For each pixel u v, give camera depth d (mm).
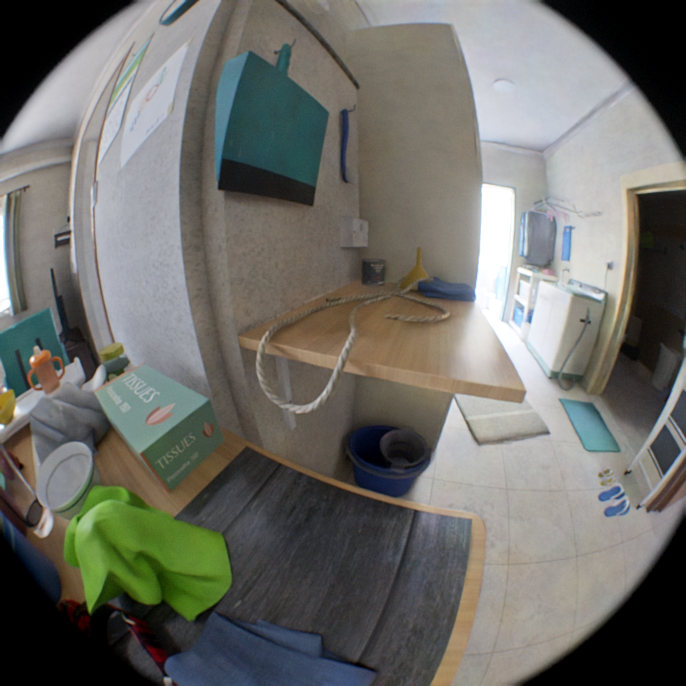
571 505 543
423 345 298
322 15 269
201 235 294
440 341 310
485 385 209
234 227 288
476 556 132
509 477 838
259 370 284
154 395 254
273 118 238
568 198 1527
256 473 242
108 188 350
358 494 221
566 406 1195
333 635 79
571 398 1274
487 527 634
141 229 307
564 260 1843
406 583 123
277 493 219
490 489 807
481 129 1839
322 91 373
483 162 2311
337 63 381
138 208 294
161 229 277
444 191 618
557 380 1539
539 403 1310
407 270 770
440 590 109
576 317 1282
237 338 336
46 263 965
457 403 1431
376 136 623
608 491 459
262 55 190
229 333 340
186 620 63
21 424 128
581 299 1216
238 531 169
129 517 98
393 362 258
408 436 906
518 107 1096
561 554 354
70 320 1377
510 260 2688
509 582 368
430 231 689
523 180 2143
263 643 61
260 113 214
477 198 581
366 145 650
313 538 172
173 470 202
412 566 138
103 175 356
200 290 315
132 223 319
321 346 299
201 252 301
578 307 1249
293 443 543
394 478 746
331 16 301
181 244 266
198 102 193
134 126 234
